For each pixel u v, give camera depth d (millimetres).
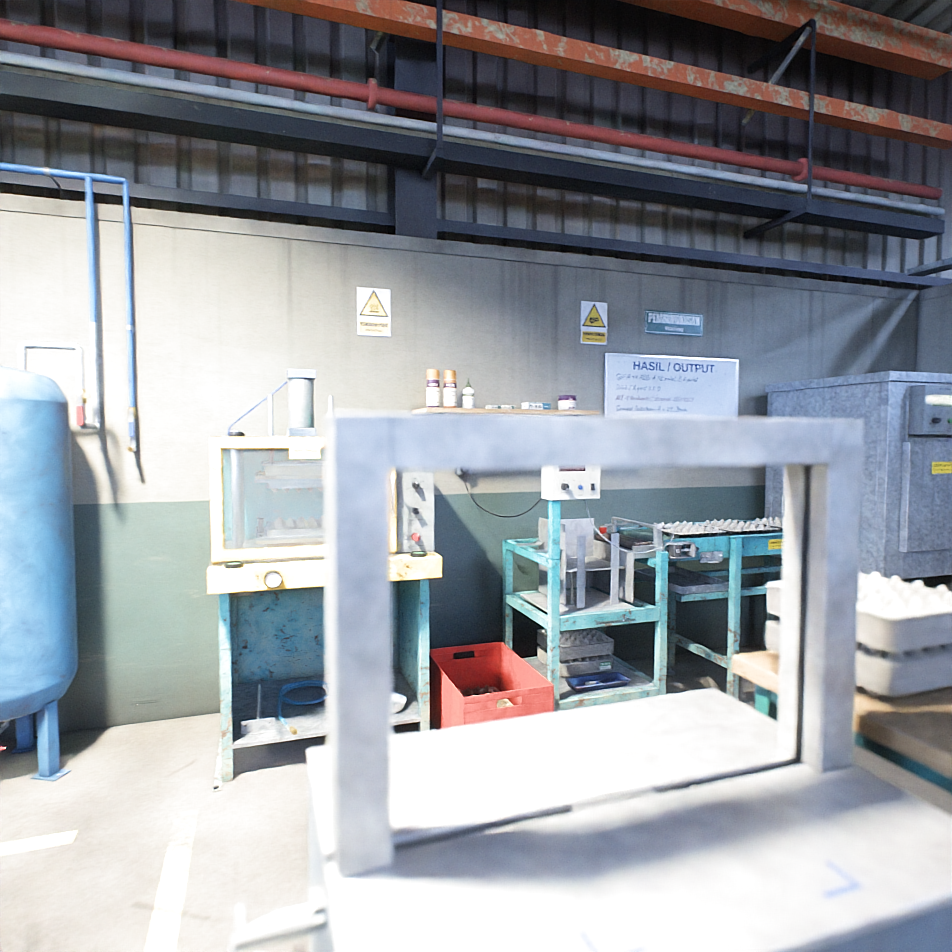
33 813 2248
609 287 3649
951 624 1181
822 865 791
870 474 3263
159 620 2974
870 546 3270
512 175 3334
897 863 795
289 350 3101
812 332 4144
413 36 3056
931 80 4707
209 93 2799
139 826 2172
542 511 3582
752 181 3751
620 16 3875
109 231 2829
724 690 3359
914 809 912
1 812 2254
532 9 3709
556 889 749
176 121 2771
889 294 4337
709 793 953
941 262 4160
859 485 1007
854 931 696
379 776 777
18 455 2330
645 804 924
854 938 710
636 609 2882
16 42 2891
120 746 2741
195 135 2898
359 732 767
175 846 2065
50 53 2959
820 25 3824
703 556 3030
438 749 1089
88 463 2848
